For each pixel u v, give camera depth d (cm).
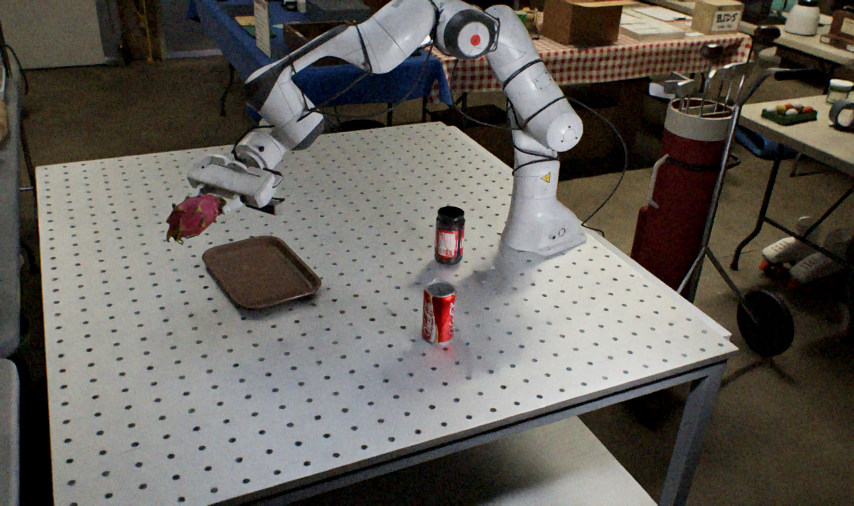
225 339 155.9
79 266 177.4
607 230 368.5
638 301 176.7
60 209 201.6
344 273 180.8
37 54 535.2
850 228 384.3
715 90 582.4
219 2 421.4
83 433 130.6
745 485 227.5
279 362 150.3
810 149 272.1
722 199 407.1
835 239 328.4
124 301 165.9
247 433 132.7
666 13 455.8
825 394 267.2
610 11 380.0
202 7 427.3
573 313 170.9
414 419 138.0
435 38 163.1
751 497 223.5
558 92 175.8
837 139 278.1
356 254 188.9
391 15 156.1
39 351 265.5
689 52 402.5
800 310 314.4
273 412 137.7
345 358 152.4
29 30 526.4
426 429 135.9
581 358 156.5
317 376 147.1
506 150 426.7
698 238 265.2
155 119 467.2
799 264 323.0
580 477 195.2
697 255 263.9
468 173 236.3
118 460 125.7
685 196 256.0
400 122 485.0
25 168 395.8
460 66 349.3
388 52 157.1
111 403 137.5
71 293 167.5
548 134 174.2
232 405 138.7
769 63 661.7
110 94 502.9
